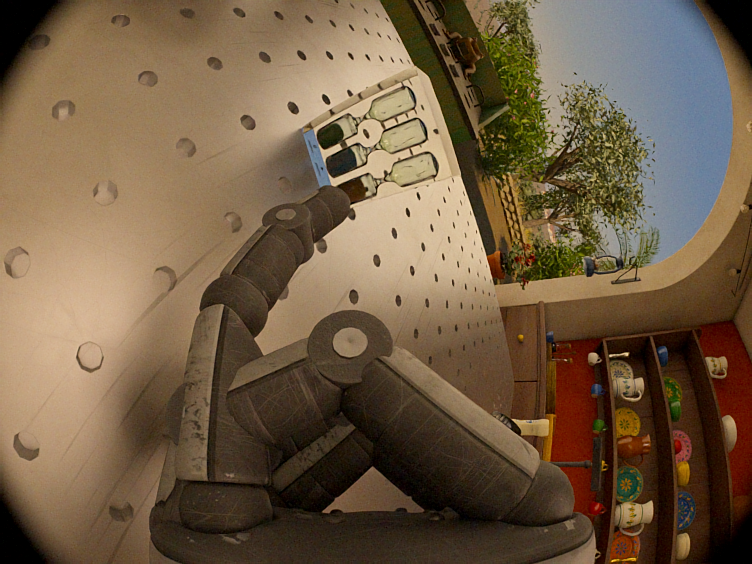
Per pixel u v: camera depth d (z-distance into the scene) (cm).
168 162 10.8
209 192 12.9
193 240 12.1
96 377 7.4
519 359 131.9
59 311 6.4
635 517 60.8
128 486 7.2
